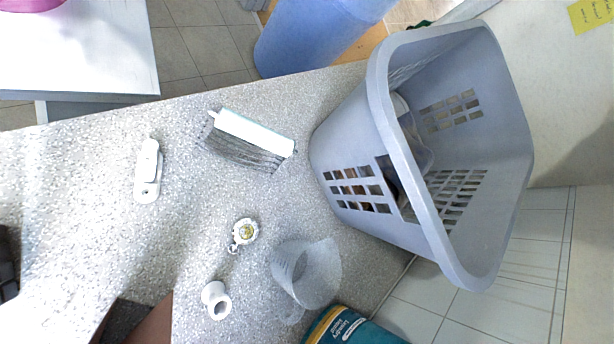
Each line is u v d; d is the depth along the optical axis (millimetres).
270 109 467
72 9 391
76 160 292
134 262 307
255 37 1518
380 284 557
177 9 1264
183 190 354
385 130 249
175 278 330
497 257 339
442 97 671
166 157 349
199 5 1339
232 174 401
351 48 2077
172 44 1218
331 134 387
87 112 792
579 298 387
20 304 248
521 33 612
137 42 438
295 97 508
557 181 681
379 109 245
